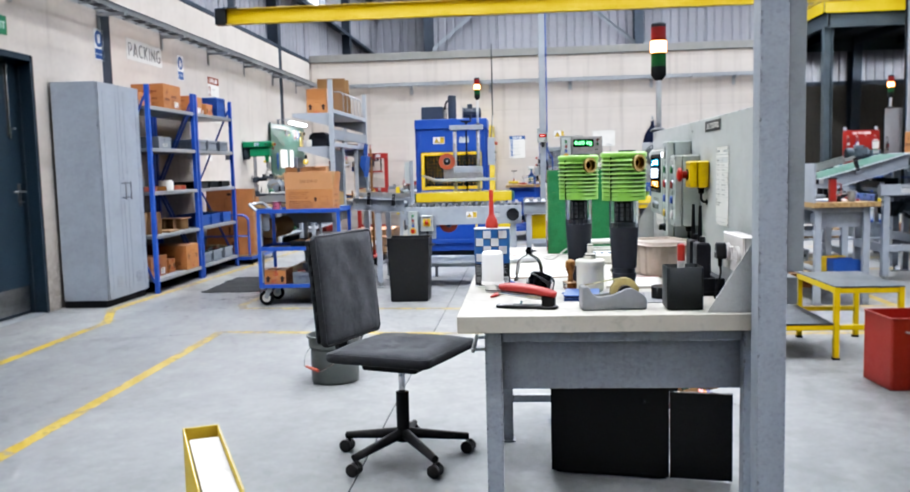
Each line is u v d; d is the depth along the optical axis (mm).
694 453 3145
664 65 3480
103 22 8625
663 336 2035
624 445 3219
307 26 17766
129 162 8129
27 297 7451
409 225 8368
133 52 9283
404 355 3244
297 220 8907
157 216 8664
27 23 7298
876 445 3512
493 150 10983
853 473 3207
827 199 7208
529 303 2179
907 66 8732
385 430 3515
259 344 5899
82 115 7570
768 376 1902
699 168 2517
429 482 3225
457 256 9004
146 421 4120
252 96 13382
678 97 16536
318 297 3345
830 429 3734
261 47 13892
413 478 3271
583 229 2454
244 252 11102
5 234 7152
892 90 8767
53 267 7636
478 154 9084
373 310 3675
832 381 4536
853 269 6906
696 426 3133
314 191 7552
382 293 8180
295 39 16803
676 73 16495
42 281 7495
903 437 3603
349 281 3522
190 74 10884
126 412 4286
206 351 5711
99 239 7668
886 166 8116
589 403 3237
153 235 8494
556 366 2099
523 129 16824
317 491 3163
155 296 8363
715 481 3162
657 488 3109
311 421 4051
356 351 3327
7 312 7159
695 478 3153
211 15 11662
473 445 3545
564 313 2020
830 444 3539
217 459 1148
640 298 2043
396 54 16834
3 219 7128
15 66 7313
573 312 2030
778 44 1832
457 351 3395
